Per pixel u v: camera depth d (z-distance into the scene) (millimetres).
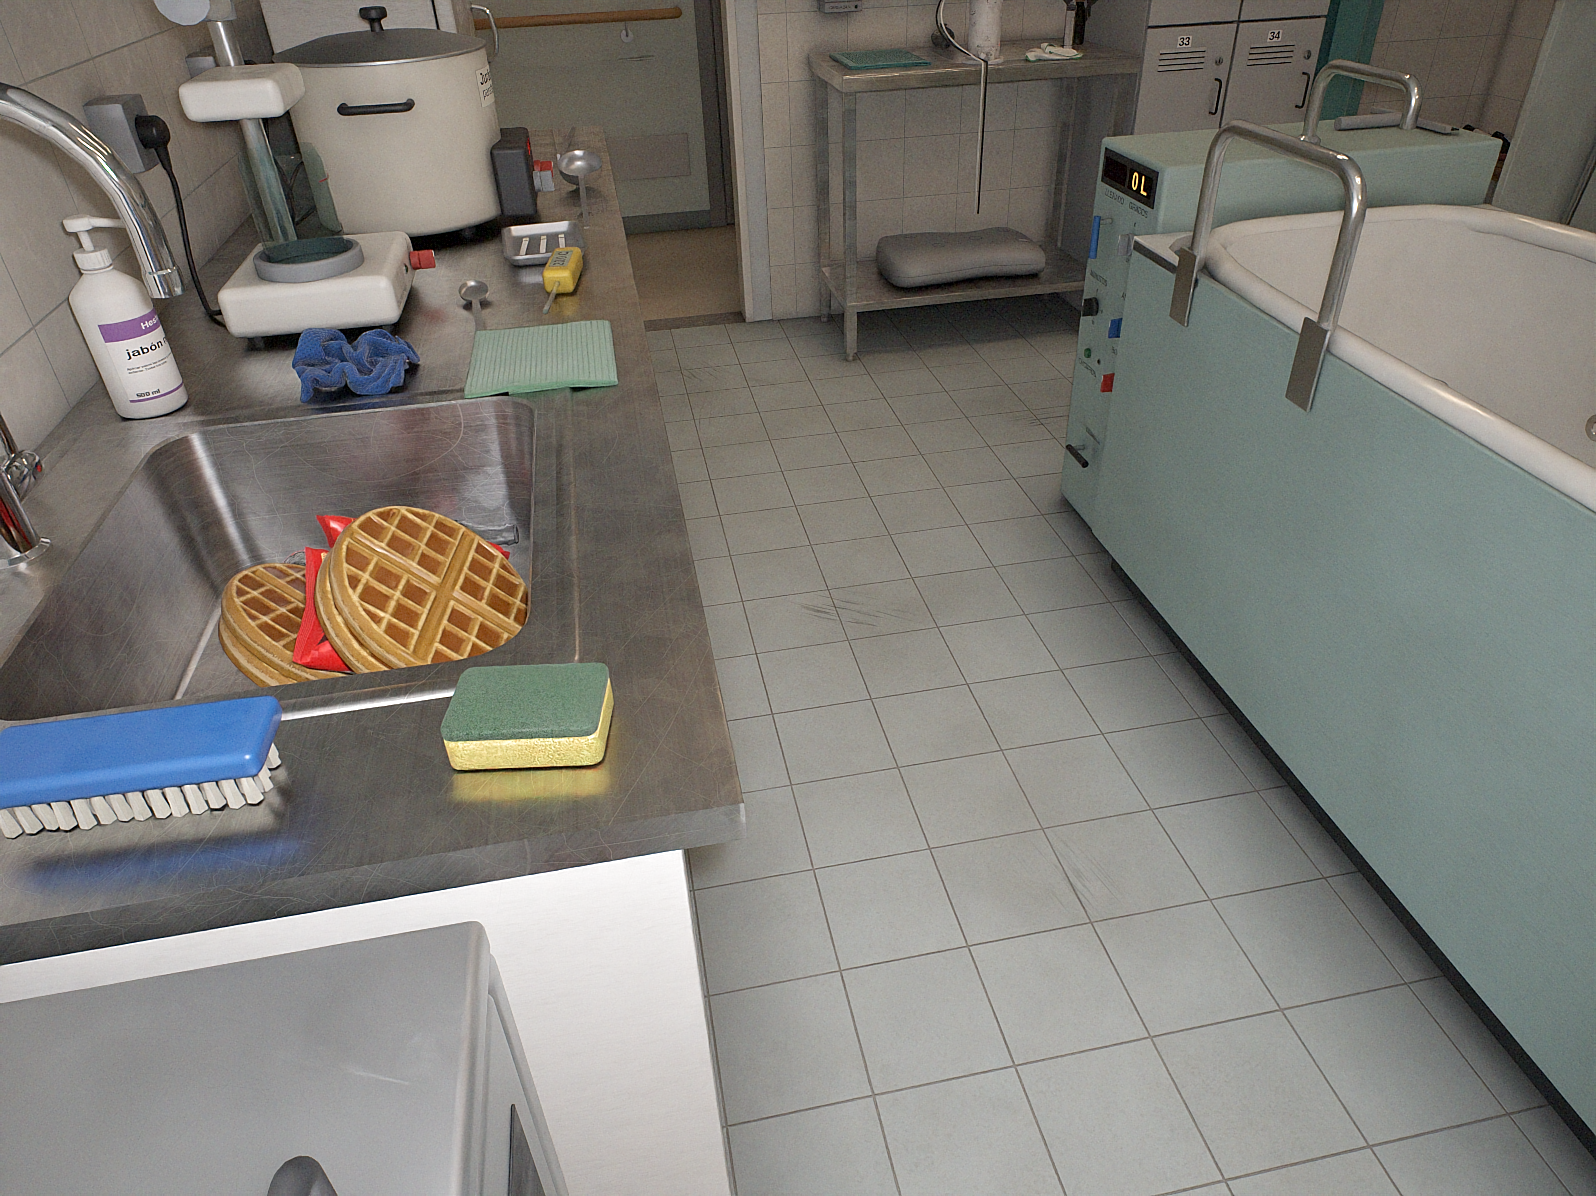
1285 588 1725
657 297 4154
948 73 3071
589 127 2344
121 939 582
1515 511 1251
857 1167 1337
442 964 555
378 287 1257
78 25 1269
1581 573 1174
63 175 1184
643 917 655
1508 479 1255
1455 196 2151
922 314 3902
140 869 590
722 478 2886
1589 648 1177
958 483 2819
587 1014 697
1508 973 1361
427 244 1611
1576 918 1244
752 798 1878
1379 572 1498
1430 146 2084
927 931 1631
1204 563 1964
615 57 4507
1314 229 2052
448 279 1463
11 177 1077
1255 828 1784
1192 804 1833
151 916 577
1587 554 1164
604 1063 730
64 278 1155
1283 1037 1466
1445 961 1531
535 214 1669
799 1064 1455
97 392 1165
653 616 777
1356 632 1565
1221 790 1859
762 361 3572
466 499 1164
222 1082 504
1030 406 3207
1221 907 1651
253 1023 529
